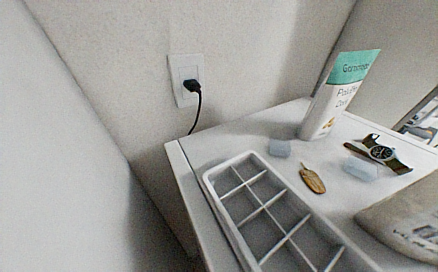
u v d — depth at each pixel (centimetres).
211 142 34.1
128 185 30.7
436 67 38.2
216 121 45.9
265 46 38.9
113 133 31.1
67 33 19.9
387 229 17.8
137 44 24.6
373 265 14.9
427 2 36.5
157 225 45.3
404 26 40.5
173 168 28.1
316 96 29.2
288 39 41.8
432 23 36.8
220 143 33.9
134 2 21.5
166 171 47.3
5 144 9.2
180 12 25.1
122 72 25.7
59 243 10.5
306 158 30.8
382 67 46.4
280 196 22.7
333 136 36.9
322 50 53.7
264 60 41.6
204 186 25.1
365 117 53.9
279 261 17.3
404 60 42.3
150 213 41.6
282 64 46.6
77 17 19.6
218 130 37.8
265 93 50.8
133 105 30.0
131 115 30.9
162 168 45.5
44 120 13.3
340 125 41.0
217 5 27.4
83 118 21.0
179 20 25.7
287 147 33.3
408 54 41.4
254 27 34.0
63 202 12.1
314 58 54.0
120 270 16.9
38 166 11.0
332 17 46.1
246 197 23.4
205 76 34.7
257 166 27.4
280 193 21.6
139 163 39.6
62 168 13.4
